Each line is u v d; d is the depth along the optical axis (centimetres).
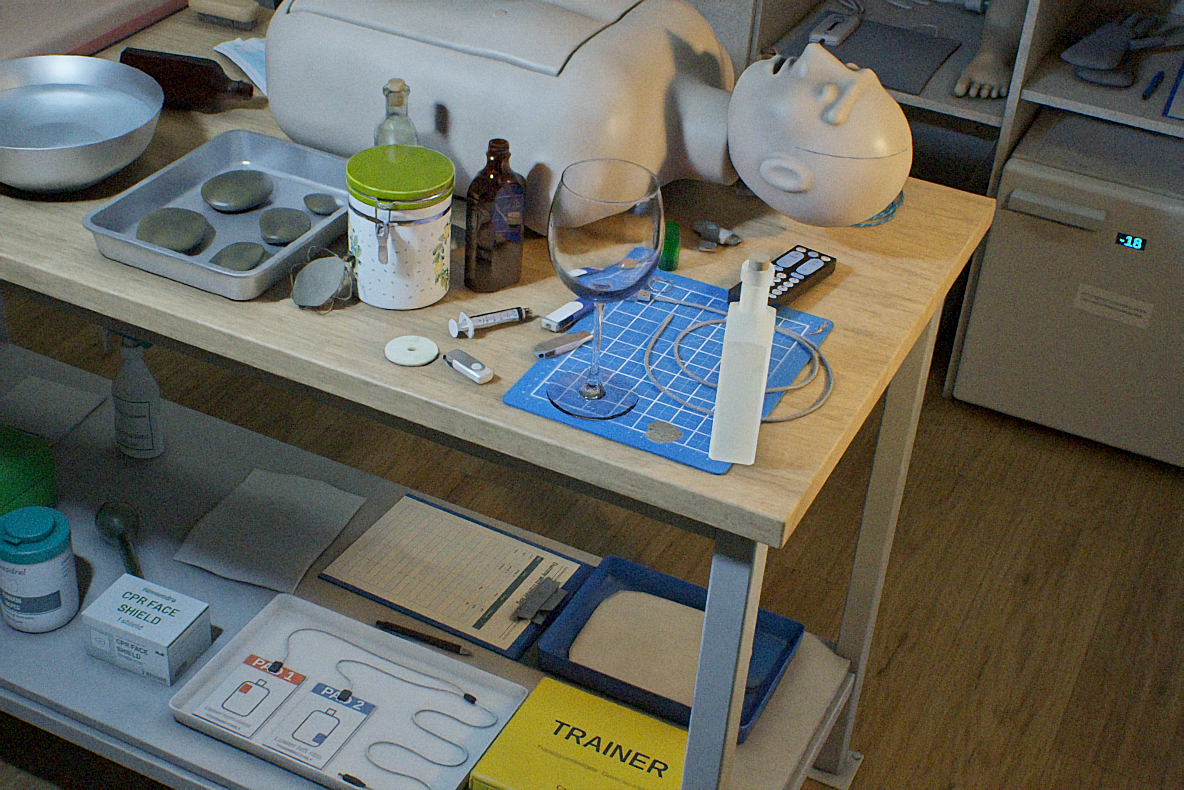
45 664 218.5
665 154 178.6
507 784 195.5
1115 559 288.2
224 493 250.7
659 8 184.6
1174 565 287.9
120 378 249.9
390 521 247.4
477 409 153.2
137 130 177.1
